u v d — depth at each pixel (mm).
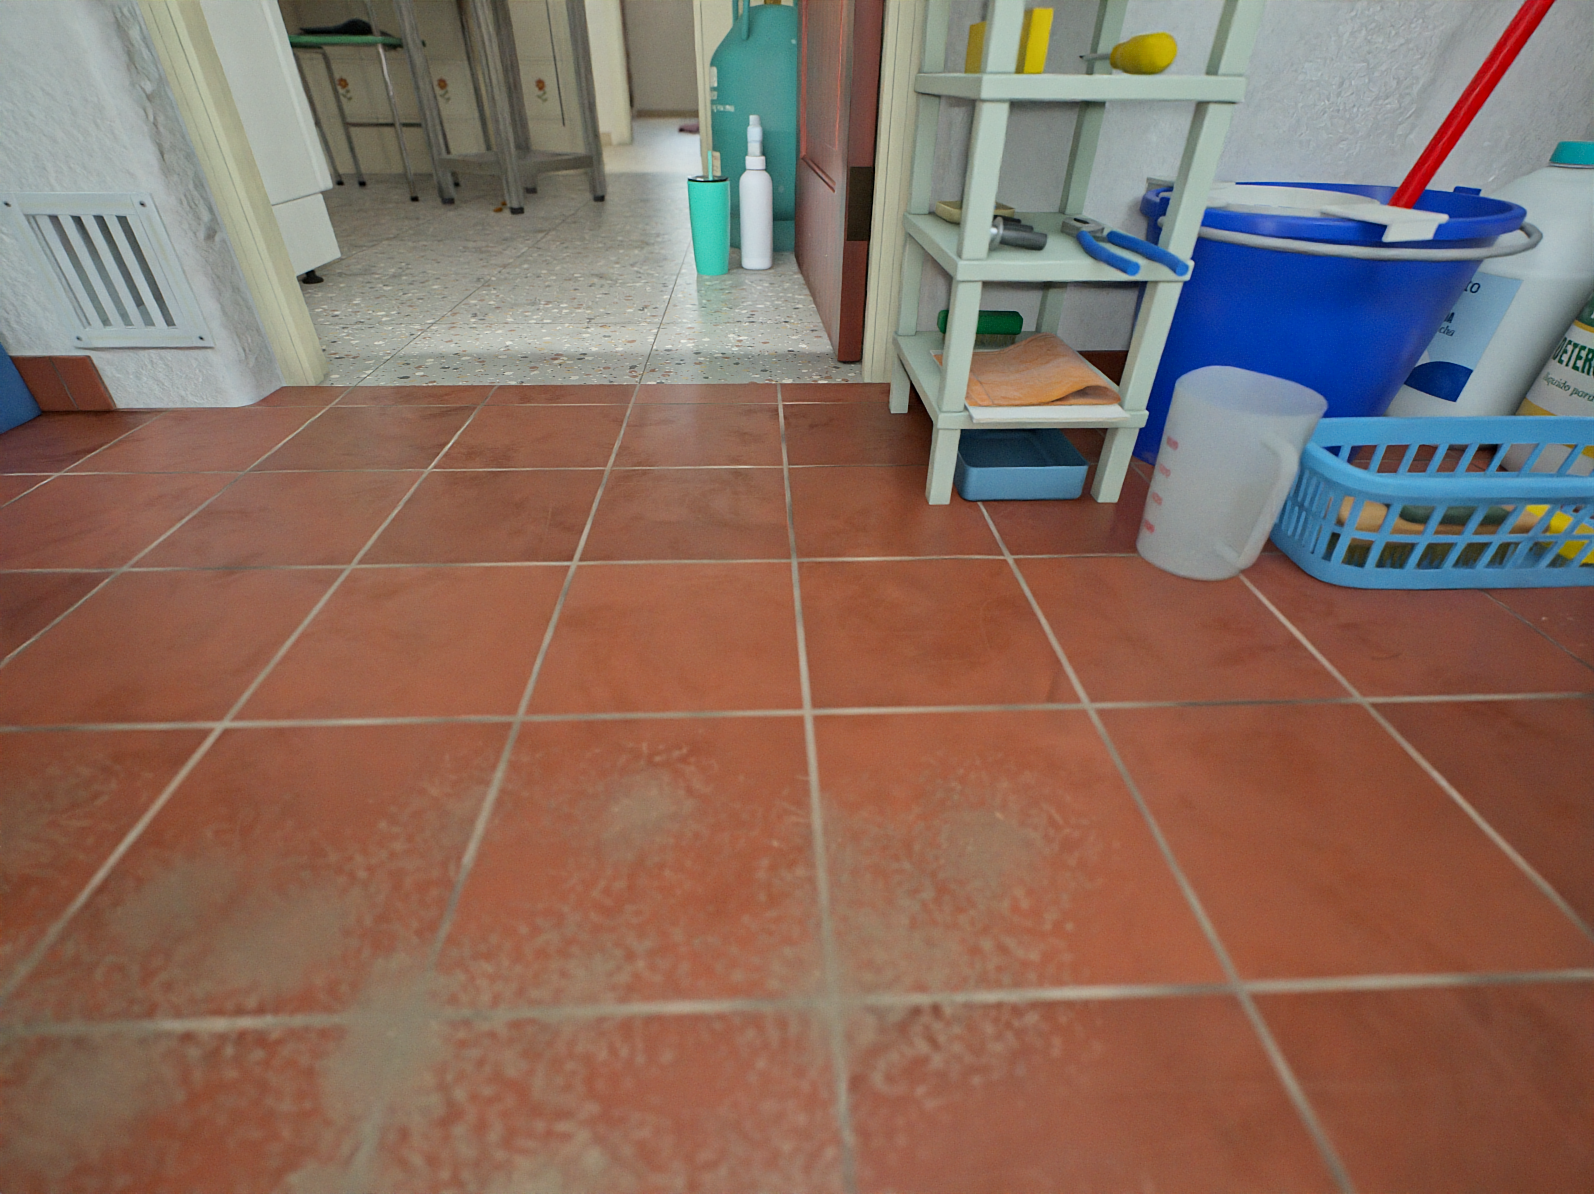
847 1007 355
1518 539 618
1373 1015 355
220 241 932
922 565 677
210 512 749
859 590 644
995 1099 324
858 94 936
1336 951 381
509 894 404
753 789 464
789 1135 313
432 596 632
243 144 924
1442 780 474
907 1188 298
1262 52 802
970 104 819
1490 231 656
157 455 858
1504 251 641
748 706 525
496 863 419
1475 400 855
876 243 971
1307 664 567
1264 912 398
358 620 603
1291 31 792
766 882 411
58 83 778
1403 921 394
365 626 597
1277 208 670
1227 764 484
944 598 635
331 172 3217
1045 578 661
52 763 477
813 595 637
